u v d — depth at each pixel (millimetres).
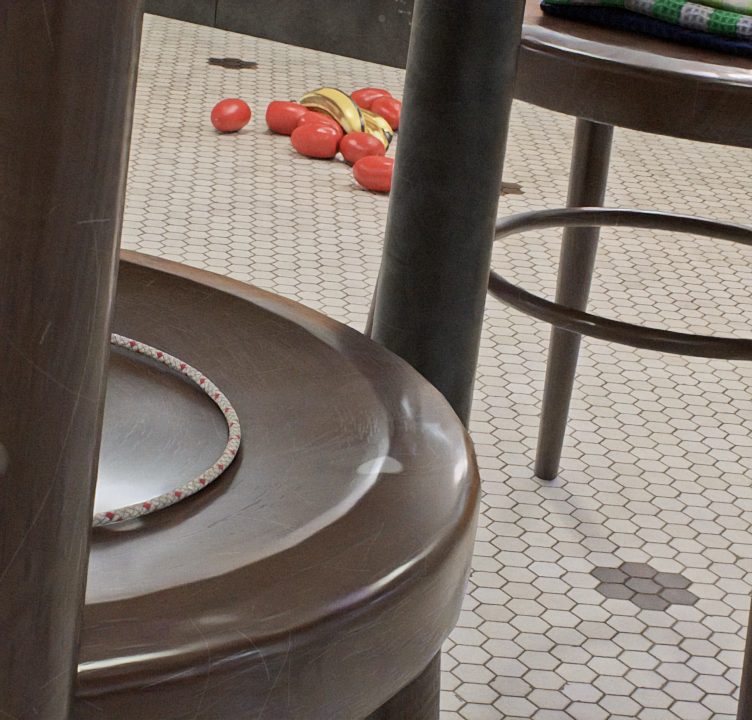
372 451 677
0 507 449
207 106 3146
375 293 1532
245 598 566
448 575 629
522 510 1849
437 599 622
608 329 1445
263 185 2763
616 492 1913
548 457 1908
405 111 1088
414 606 606
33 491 448
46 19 394
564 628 1640
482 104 1072
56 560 461
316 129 2909
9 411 437
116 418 687
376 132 2968
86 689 521
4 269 422
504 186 2905
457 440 697
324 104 2995
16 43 399
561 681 1556
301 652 560
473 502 660
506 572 1724
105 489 631
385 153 2956
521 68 1399
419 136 1081
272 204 2682
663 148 3237
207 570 583
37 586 461
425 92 1074
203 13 3711
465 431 709
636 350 2302
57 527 456
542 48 1386
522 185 2922
